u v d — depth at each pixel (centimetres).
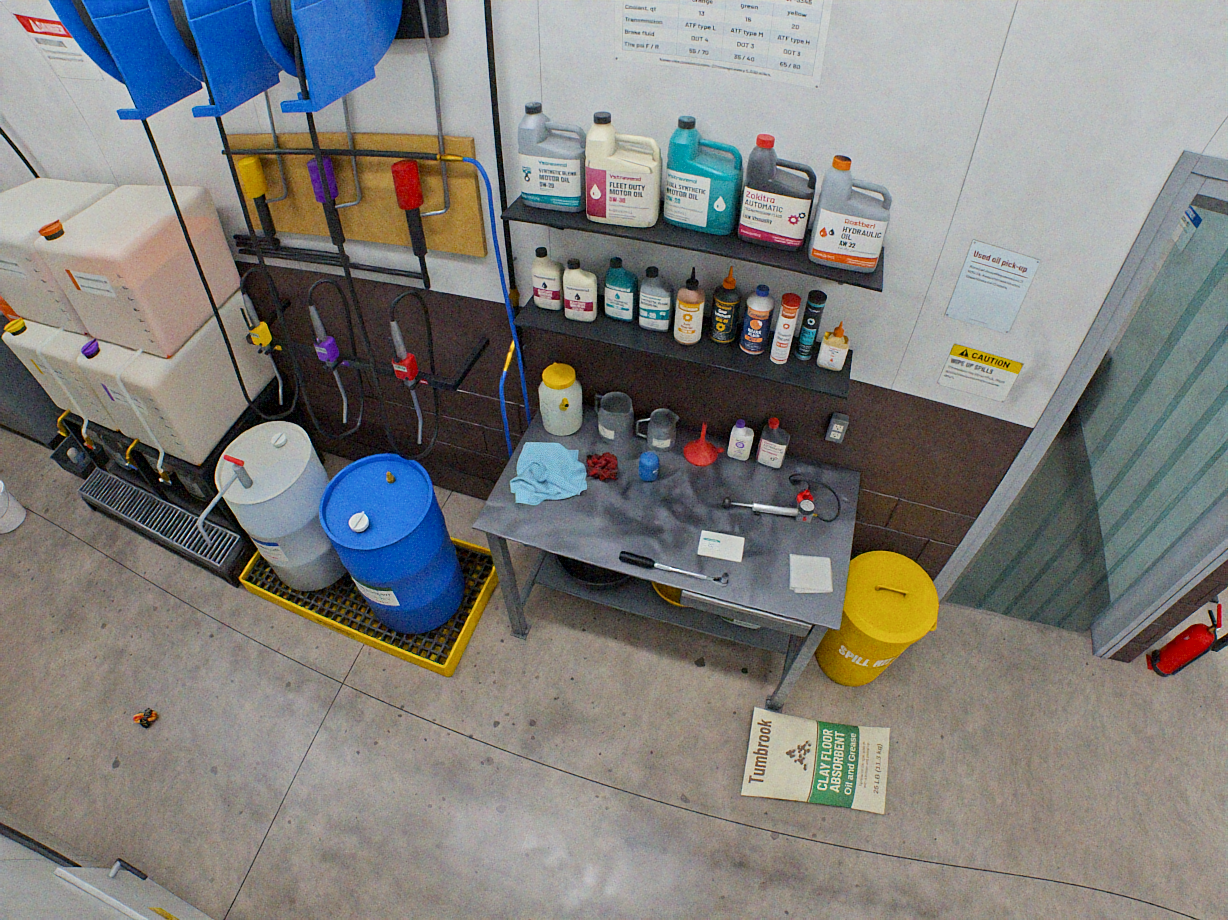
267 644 289.1
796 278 198.5
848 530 232.8
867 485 254.5
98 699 258.3
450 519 341.8
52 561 308.1
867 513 265.9
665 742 269.1
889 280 188.1
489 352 265.2
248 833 228.4
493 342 260.3
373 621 293.5
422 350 276.8
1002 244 166.2
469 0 158.2
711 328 208.7
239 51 143.0
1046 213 154.2
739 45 150.5
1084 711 270.2
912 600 249.1
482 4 158.4
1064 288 167.7
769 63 151.9
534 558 327.9
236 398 283.1
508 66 172.1
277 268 265.2
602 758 263.9
